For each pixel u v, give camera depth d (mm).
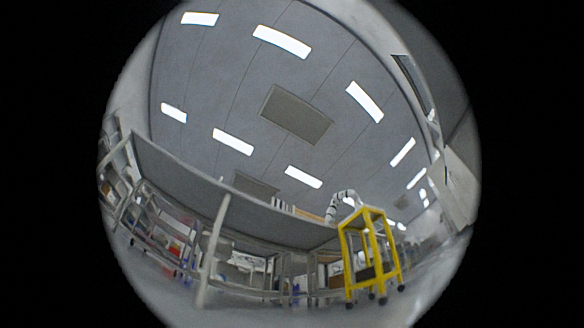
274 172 2976
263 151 2639
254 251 1731
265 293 1059
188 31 915
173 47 1024
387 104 1817
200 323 162
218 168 2960
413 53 232
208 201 947
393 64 1104
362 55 1353
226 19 971
